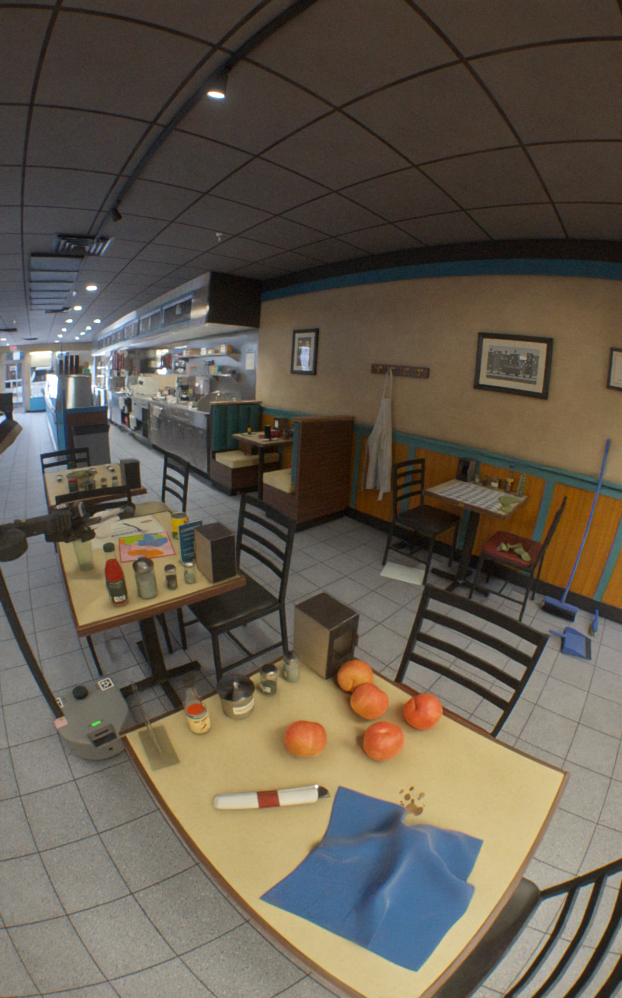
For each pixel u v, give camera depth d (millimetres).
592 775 923
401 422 3206
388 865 328
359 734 639
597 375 1967
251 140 1283
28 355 10343
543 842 690
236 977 262
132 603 986
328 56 700
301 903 274
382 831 406
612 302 1774
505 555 2103
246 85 856
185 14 417
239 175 1646
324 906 270
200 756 541
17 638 842
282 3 431
